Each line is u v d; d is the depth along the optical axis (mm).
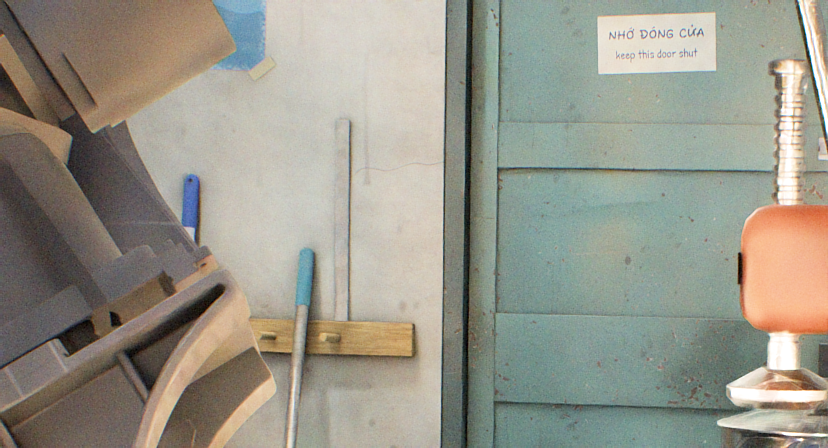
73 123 913
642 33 3898
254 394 702
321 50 3966
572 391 3976
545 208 3959
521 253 3974
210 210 4031
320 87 3973
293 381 3939
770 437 1959
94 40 659
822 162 3860
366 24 3947
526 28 3934
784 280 1360
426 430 3999
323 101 3974
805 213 1361
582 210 3948
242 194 4017
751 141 3878
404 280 3980
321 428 4033
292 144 3992
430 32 3928
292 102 3985
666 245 3927
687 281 3927
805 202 3877
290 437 3920
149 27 662
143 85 674
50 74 670
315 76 3973
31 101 903
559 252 3962
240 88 3999
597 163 3929
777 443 1955
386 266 3983
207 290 616
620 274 3947
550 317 3970
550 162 3943
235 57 3994
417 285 3976
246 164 4011
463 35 3921
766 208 1372
